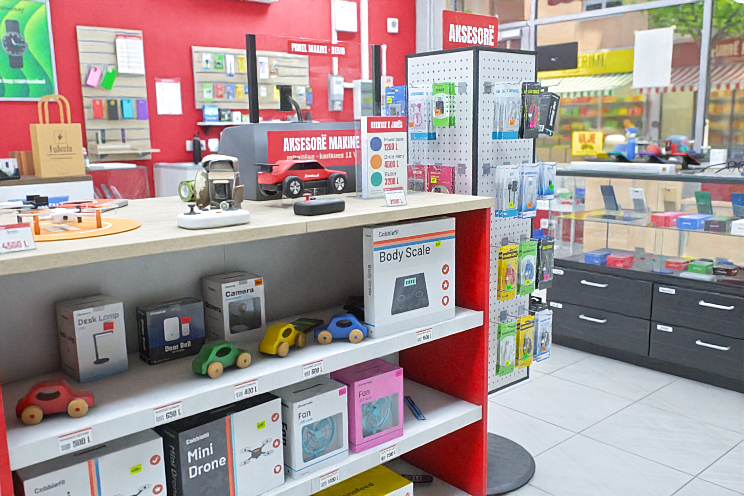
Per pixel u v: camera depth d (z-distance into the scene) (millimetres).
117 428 1189
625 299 3304
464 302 1871
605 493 2208
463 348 1897
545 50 6449
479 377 1866
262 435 1430
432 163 2152
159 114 5831
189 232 1253
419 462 2103
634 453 2472
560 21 6376
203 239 1234
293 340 1545
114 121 5569
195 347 1519
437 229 1694
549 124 2249
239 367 1436
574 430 2665
